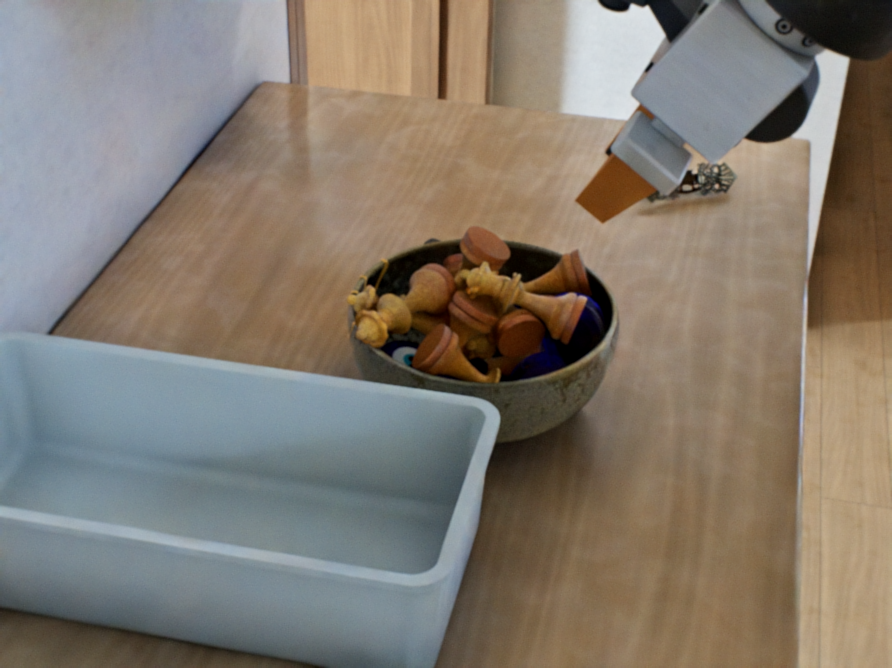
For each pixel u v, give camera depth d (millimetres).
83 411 780
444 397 725
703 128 670
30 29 833
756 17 631
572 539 747
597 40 2364
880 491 2195
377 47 2921
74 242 929
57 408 783
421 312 835
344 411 740
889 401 2394
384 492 761
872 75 3557
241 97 1206
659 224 1035
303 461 763
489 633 689
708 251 1003
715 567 731
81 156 922
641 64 2370
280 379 739
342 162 1112
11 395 779
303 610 642
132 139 997
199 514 755
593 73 2398
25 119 842
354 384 734
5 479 775
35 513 646
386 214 1042
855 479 2218
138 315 923
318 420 746
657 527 756
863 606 1984
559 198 1067
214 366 746
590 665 673
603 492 780
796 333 916
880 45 614
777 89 644
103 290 948
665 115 674
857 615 1969
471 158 1121
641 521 760
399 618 631
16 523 644
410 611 626
